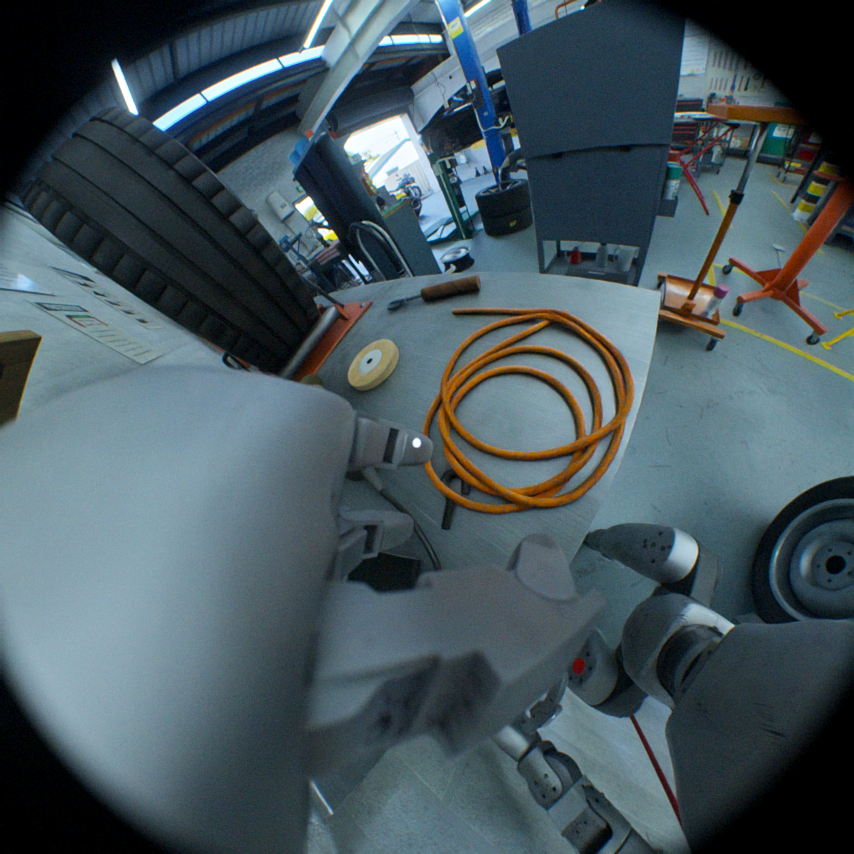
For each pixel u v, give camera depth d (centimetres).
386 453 11.7
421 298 37.3
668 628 12.9
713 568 14.7
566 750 15.4
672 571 18.2
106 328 32.2
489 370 22.9
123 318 46.9
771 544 29.0
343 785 6.0
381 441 9.4
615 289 19.8
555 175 56.4
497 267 172.5
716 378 62.9
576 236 78.1
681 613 12.7
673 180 32.4
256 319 27.1
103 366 24.7
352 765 7.8
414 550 19.5
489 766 12.4
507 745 12.5
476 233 225.8
